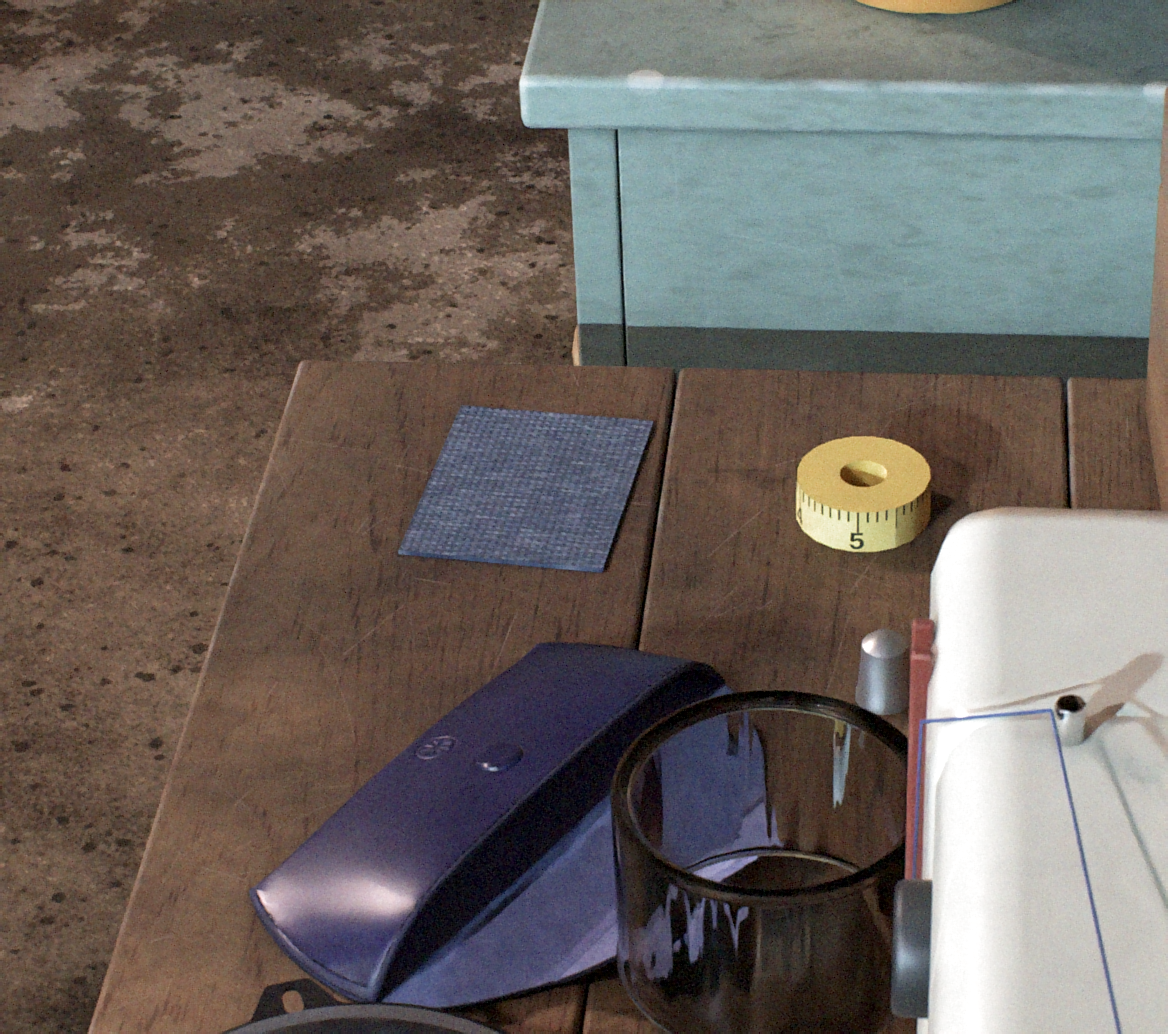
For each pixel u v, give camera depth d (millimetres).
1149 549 639
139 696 2255
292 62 3028
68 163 2887
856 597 1067
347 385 1183
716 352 1258
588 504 1114
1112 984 540
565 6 1227
